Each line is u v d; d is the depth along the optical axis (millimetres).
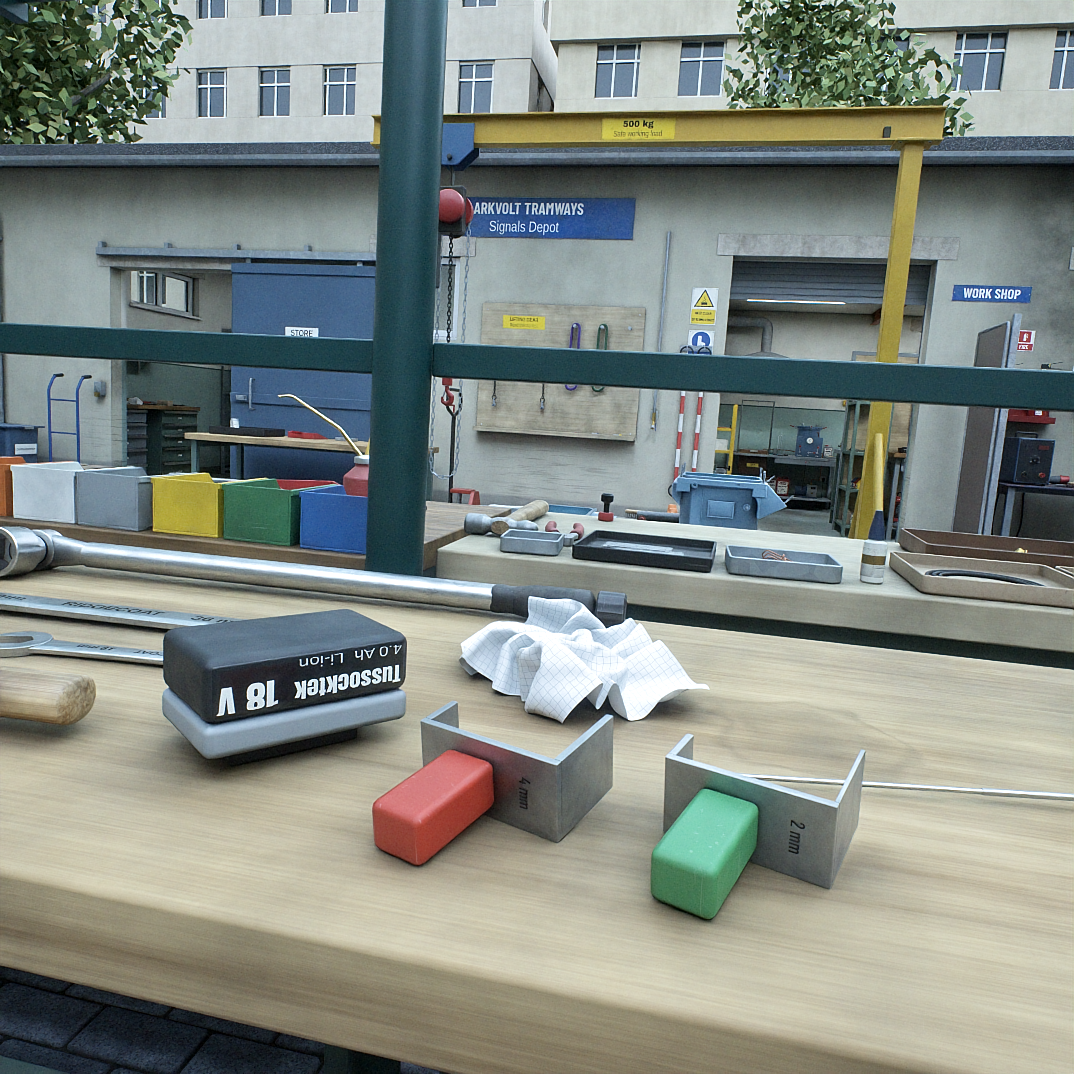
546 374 939
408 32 885
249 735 415
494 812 391
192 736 415
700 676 636
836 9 12888
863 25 13471
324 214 6686
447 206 3461
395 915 313
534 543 1021
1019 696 637
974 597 915
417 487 967
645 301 6218
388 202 915
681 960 297
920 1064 257
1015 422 5770
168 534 1122
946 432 5875
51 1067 1272
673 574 965
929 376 852
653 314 6217
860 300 6137
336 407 6810
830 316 11318
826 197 5856
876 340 11229
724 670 656
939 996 287
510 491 6633
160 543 1111
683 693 593
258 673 413
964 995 288
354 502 1059
